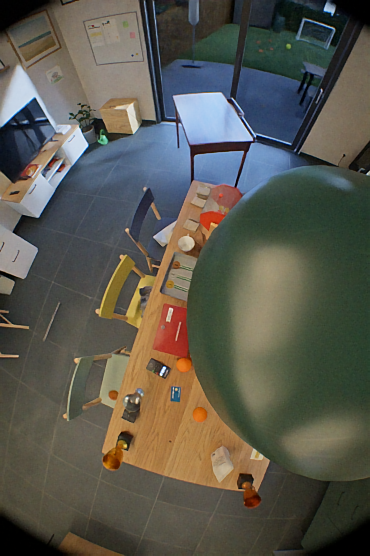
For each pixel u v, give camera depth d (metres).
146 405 0.892
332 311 0.098
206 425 0.858
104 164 2.392
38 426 1.402
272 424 0.110
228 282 0.146
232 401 0.130
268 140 2.470
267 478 1.264
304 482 1.215
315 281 0.108
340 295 0.097
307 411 0.098
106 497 1.195
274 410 0.109
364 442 0.080
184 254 1.103
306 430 0.098
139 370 0.950
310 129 2.032
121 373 1.206
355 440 0.083
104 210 2.140
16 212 1.998
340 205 0.118
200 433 0.844
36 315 1.764
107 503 1.171
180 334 0.928
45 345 1.671
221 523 1.106
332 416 0.090
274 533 1.019
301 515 1.074
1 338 1.673
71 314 1.773
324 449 0.092
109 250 1.979
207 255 0.190
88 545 0.915
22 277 1.832
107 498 1.192
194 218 1.222
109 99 2.281
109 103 2.233
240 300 0.136
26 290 1.849
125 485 1.255
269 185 0.175
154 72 1.892
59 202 2.209
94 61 1.722
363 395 0.081
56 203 2.206
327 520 0.830
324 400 0.093
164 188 2.221
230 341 0.134
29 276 1.900
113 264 1.930
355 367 0.085
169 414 0.878
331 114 1.697
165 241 1.466
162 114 2.571
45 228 2.091
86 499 1.169
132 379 0.935
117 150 2.478
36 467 1.243
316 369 0.098
